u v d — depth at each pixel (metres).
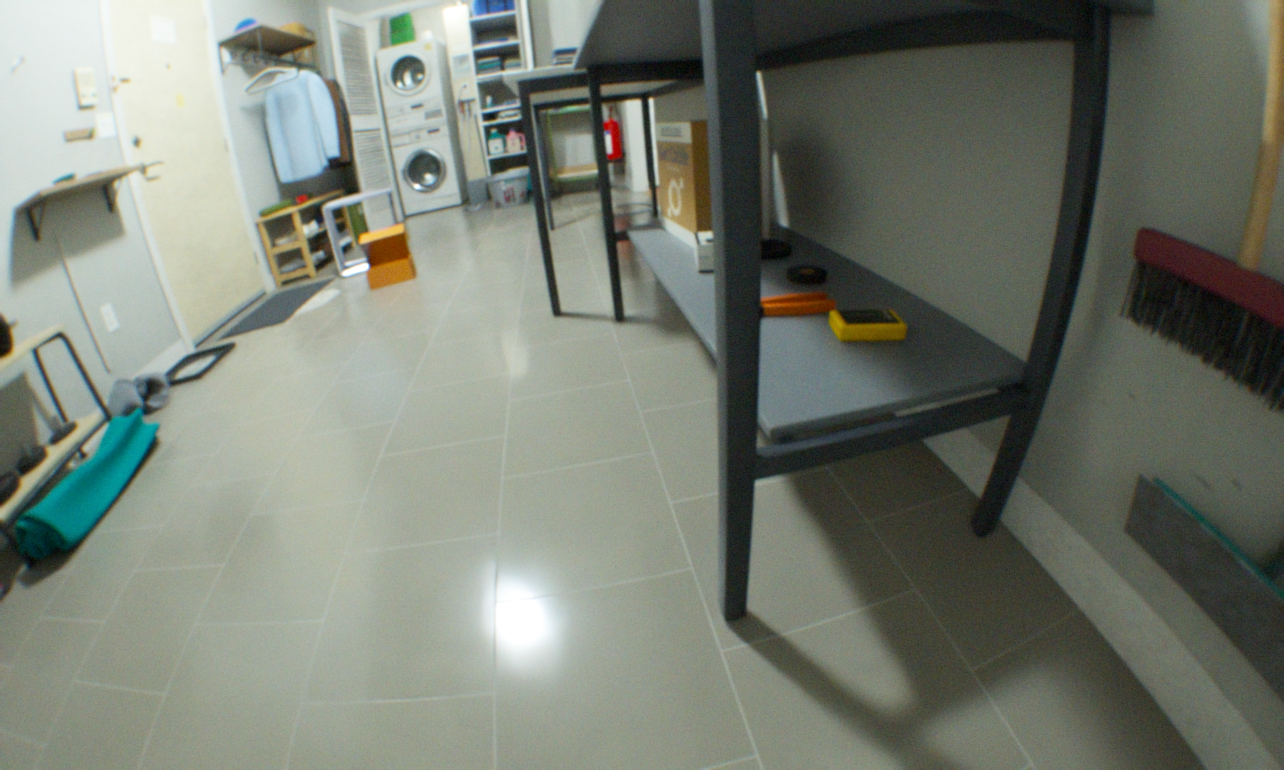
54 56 0.784
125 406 1.252
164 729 0.433
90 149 1.112
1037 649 0.520
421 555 0.784
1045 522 0.629
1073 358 0.553
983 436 0.767
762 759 0.475
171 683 0.504
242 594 0.686
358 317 1.925
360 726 0.508
